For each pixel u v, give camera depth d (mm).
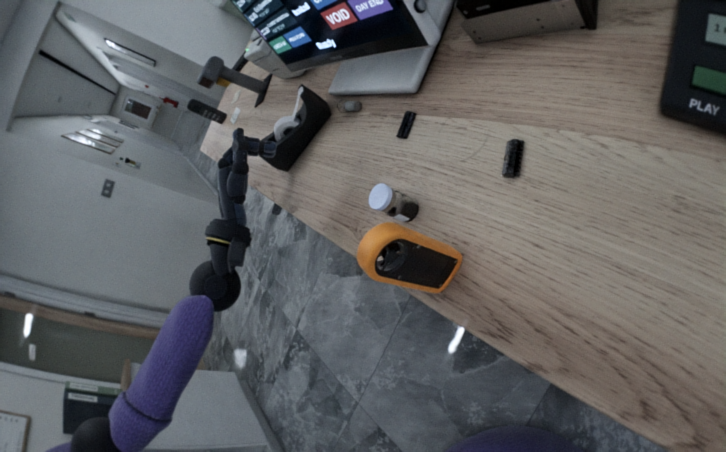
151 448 1079
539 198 257
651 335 165
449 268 290
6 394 1094
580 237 223
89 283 2392
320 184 524
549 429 727
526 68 297
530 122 281
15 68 1618
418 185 367
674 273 164
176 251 2816
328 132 555
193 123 7282
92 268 2385
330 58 455
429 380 1064
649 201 188
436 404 1012
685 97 162
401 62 426
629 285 186
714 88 141
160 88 5700
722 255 140
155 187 2567
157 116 10164
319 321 1604
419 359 1122
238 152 415
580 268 217
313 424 1413
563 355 207
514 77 306
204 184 3834
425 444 984
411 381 1115
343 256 1611
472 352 985
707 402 121
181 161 5190
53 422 1171
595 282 205
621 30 224
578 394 188
